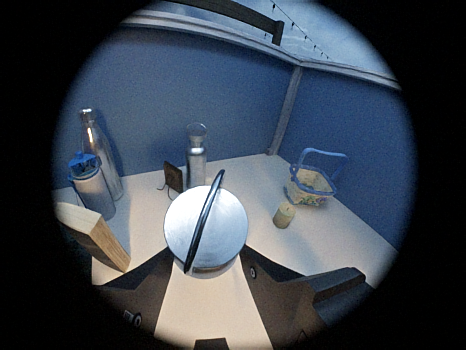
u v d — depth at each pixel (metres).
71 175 0.267
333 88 0.555
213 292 0.282
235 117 0.660
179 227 0.087
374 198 0.487
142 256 0.313
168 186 0.535
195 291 0.277
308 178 0.623
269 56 0.566
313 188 0.627
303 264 0.362
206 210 0.065
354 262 0.370
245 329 0.226
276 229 0.454
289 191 0.560
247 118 0.698
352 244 0.428
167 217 0.090
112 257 0.228
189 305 0.250
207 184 0.583
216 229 0.091
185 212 0.094
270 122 0.793
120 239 0.332
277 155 0.916
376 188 0.477
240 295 0.284
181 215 0.092
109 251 0.220
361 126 0.494
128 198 0.449
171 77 0.439
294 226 0.473
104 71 0.324
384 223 0.454
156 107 0.467
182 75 0.453
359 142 0.513
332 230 0.475
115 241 0.242
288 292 0.051
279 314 0.054
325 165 0.663
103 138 0.332
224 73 0.521
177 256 0.077
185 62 0.433
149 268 0.066
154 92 0.437
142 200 0.456
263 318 0.067
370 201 0.502
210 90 0.533
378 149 0.453
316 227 0.480
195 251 0.059
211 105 0.570
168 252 0.087
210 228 0.091
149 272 0.062
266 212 0.509
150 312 0.056
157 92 0.442
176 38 0.376
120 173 0.517
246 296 0.283
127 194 0.462
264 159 0.841
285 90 0.719
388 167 0.430
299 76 0.666
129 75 0.369
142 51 0.350
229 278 0.313
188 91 0.494
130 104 0.417
